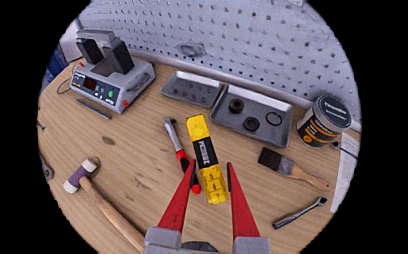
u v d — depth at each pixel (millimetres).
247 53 424
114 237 304
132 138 453
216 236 308
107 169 399
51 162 407
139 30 534
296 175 362
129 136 457
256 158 407
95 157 419
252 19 342
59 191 357
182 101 528
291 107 462
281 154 393
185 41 489
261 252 73
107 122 489
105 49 425
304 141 420
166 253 59
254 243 78
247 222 93
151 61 676
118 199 354
